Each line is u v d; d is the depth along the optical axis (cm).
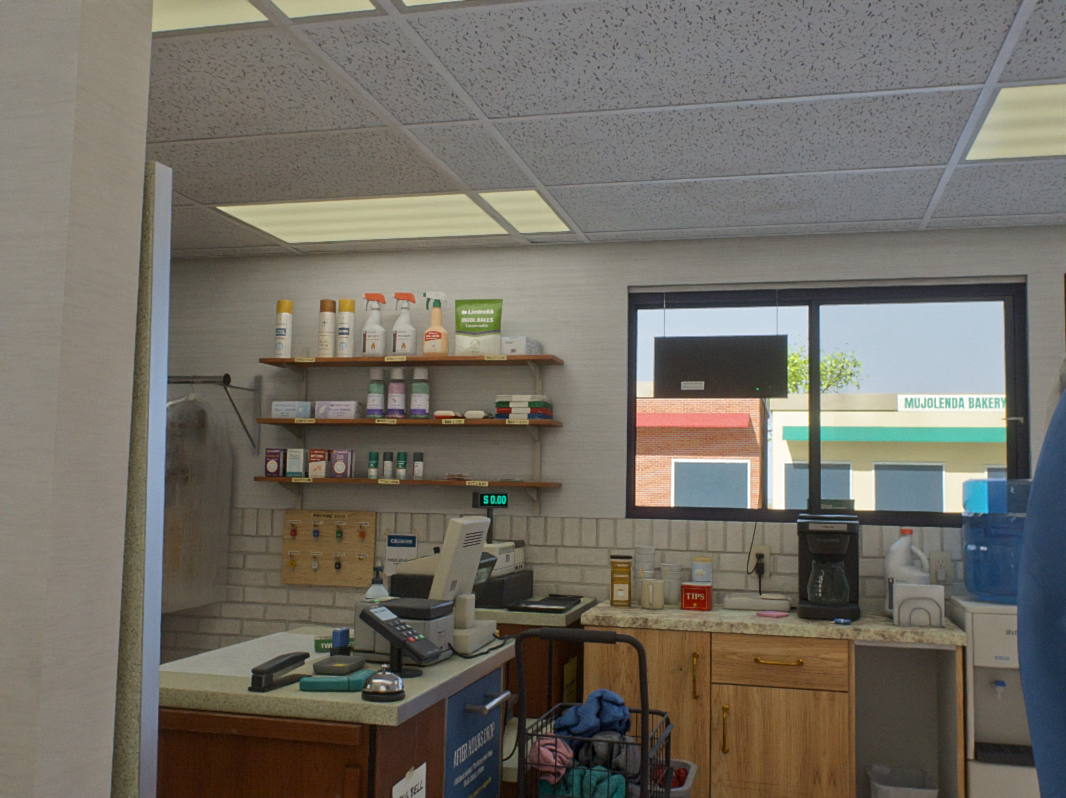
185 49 227.4
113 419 113.1
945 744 332.2
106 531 111.9
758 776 319.4
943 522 362.2
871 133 270.1
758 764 319.7
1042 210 341.6
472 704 245.1
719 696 324.4
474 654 252.9
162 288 121.7
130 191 116.1
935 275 366.4
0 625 103.8
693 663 323.4
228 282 436.6
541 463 395.9
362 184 327.6
